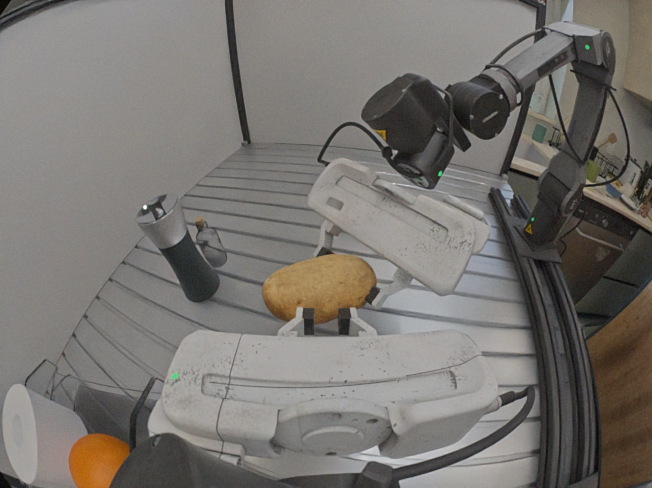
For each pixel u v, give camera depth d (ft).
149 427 0.253
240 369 0.384
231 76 2.071
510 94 0.561
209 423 0.268
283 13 1.573
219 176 2.145
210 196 1.884
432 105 0.622
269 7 1.530
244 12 1.577
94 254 1.089
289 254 1.397
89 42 0.544
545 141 3.215
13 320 0.414
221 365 0.385
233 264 1.342
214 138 2.148
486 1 1.036
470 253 0.614
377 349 0.453
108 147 1.048
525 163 2.291
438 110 0.634
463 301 1.137
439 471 0.574
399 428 0.280
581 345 0.739
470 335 0.996
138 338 0.955
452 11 1.237
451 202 0.704
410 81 0.577
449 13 1.261
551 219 1.081
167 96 1.403
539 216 1.152
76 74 0.585
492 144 2.007
